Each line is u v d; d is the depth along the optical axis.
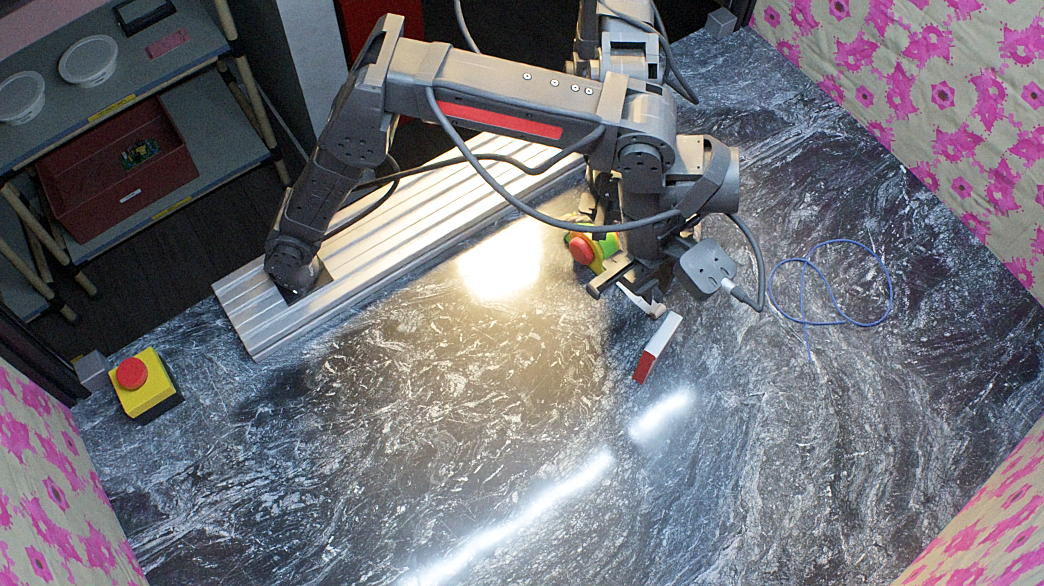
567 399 0.965
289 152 2.227
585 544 0.878
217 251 2.060
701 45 1.272
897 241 1.092
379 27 0.624
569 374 0.981
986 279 1.065
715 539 0.882
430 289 1.035
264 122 1.894
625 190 0.703
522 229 1.084
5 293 1.801
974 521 0.799
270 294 0.988
